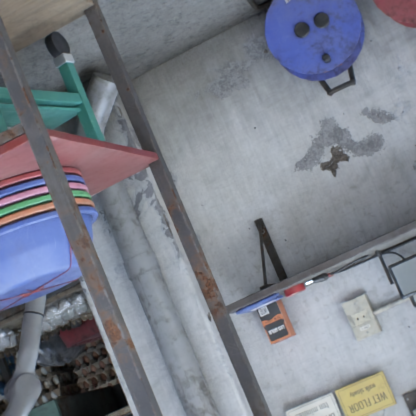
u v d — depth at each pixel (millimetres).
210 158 3720
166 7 3316
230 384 3462
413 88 3533
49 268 2240
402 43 3547
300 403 3606
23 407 2763
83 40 3300
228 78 3711
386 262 3540
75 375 6063
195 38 3678
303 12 3450
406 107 3537
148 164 2569
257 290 3659
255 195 3671
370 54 3576
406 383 3510
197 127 3736
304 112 3632
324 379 3586
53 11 2562
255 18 3690
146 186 3563
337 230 3589
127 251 3471
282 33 3461
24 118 2049
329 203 3599
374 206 3557
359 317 3523
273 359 3636
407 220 3525
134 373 1971
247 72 3692
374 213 3556
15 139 2055
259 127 3674
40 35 2664
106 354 5845
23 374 2787
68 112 3077
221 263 3697
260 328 3652
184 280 3516
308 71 3440
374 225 3555
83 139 2208
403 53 3545
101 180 2535
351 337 3565
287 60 3455
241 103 3695
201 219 3722
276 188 3651
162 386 3526
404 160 3534
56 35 3142
